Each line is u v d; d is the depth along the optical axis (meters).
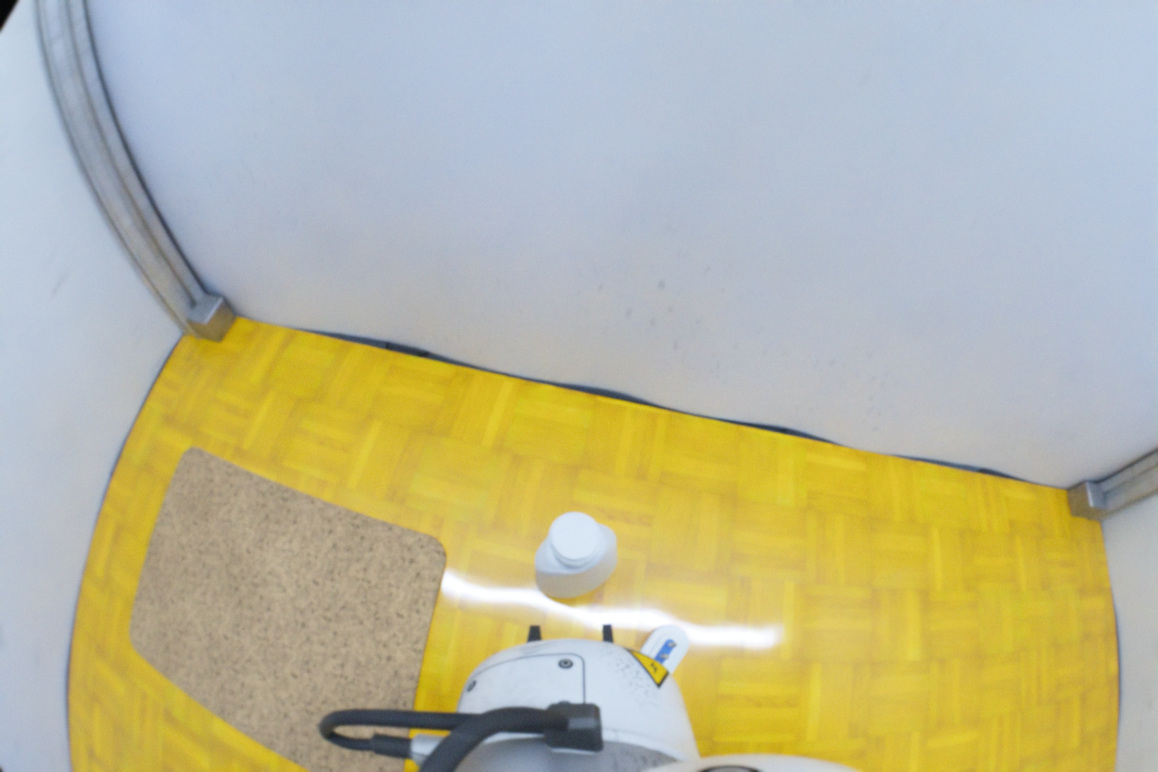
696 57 0.159
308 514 0.273
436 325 0.336
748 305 0.280
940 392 0.326
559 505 0.333
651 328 0.315
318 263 0.281
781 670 0.301
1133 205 0.156
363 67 0.154
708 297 0.279
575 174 0.214
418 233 0.252
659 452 0.374
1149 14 0.076
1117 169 0.145
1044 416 0.344
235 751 0.159
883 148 0.179
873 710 0.293
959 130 0.163
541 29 0.147
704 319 0.296
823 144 0.183
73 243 0.126
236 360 0.316
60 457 0.138
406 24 0.137
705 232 0.238
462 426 0.346
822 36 0.140
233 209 0.221
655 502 0.351
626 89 0.175
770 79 0.161
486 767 0.068
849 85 0.156
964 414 0.353
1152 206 0.152
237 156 0.185
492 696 0.104
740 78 0.163
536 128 0.190
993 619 0.351
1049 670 0.329
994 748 0.281
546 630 0.284
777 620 0.321
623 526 0.336
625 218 0.239
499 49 0.154
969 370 0.298
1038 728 0.294
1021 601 0.366
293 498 0.274
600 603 0.302
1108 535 0.428
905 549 0.373
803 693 0.294
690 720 0.271
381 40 0.143
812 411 0.384
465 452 0.336
